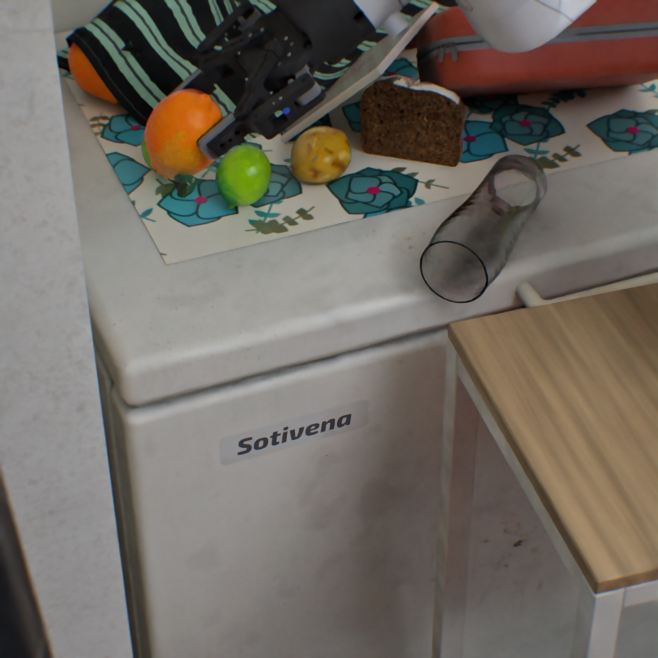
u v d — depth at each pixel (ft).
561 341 4.577
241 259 5.017
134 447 4.837
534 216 5.183
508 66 5.175
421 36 5.527
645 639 6.479
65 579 3.815
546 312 4.680
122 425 4.814
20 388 3.427
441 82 5.258
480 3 4.037
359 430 5.146
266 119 4.165
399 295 4.883
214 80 4.403
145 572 5.179
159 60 5.617
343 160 5.251
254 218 5.179
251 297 4.867
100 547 3.796
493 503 5.614
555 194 5.279
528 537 5.801
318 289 4.895
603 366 4.491
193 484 5.010
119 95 5.619
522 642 6.171
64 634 3.925
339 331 4.842
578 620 4.050
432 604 5.822
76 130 5.609
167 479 4.956
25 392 3.438
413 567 5.656
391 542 5.532
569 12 4.251
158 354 4.672
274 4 6.264
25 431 3.502
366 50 5.950
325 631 5.683
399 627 5.829
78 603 3.879
